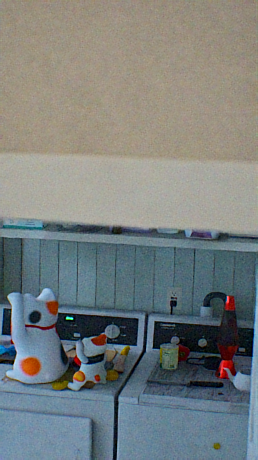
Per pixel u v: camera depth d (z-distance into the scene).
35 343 3.545
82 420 3.477
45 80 1.218
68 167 1.215
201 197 1.187
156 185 1.196
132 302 4.157
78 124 1.221
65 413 3.521
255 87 1.165
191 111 1.187
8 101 1.234
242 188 1.174
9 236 3.956
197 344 3.965
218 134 1.186
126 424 3.478
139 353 3.990
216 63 1.169
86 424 3.475
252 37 1.153
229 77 1.169
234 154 1.187
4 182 1.237
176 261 4.076
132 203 1.207
